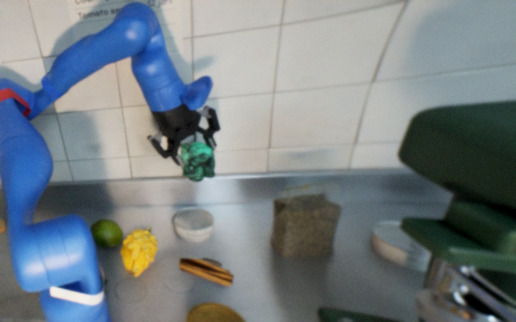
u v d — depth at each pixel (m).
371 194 0.879
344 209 0.879
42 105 0.788
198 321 0.650
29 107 0.785
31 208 0.566
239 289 0.736
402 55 0.738
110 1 0.751
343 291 0.711
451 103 0.777
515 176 0.383
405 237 0.757
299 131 0.843
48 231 0.482
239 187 0.923
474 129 0.410
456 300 0.427
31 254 0.465
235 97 0.823
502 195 0.394
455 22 0.709
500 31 0.715
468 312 0.422
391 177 0.849
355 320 0.642
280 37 0.745
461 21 0.708
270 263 0.777
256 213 0.909
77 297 0.503
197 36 0.768
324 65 0.761
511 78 0.750
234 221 0.897
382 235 0.763
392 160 0.851
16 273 0.471
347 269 0.747
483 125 0.410
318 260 0.769
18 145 0.627
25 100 0.796
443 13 0.703
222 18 0.740
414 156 0.460
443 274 0.421
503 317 0.385
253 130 0.858
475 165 0.405
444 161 0.429
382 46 0.733
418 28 0.715
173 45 0.779
